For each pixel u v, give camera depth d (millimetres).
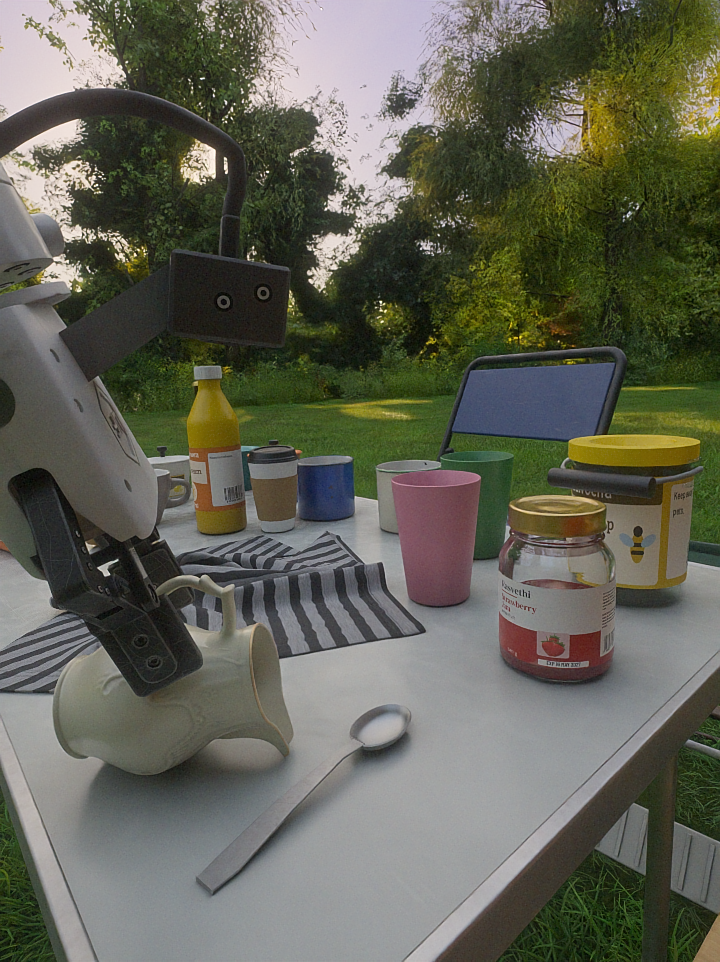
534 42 18500
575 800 252
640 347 19947
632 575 441
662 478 415
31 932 783
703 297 18933
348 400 19274
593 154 19599
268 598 481
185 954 193
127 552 230
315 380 19813
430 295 22120
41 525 197
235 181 227
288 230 20962
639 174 18463
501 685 348
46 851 238
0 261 197
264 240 21476
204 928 202
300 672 376
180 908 210
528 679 354
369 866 224
